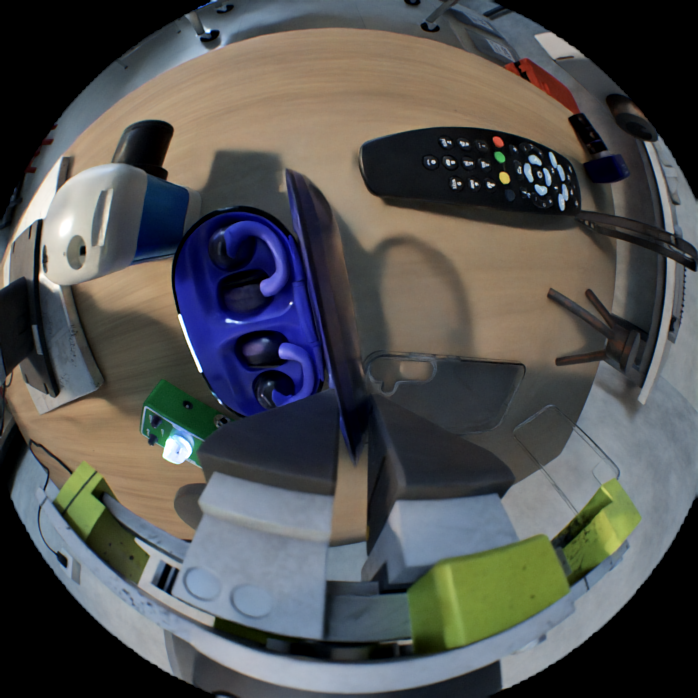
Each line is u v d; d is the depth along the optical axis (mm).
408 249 148
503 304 177
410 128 113
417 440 57
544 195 114
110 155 67
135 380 145
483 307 175
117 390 144
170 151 89
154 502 209
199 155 97
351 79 90
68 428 141
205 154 98
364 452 212
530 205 118
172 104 68
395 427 64
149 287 124
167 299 130
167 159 91
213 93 75
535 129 111
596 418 400
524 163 104
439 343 180
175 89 60
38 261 57
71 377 110
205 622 134
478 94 98
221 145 98
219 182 109
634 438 277
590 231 162
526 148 98
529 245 160
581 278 185
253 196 118
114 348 131
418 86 96
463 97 100
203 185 107
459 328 177
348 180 124
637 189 263
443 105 104
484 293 170
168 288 128
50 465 151
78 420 143
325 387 177
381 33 62
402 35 63
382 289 155
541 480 330
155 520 229
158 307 130
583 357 175
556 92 242
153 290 125
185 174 100
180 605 147
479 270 162
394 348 174
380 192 117
